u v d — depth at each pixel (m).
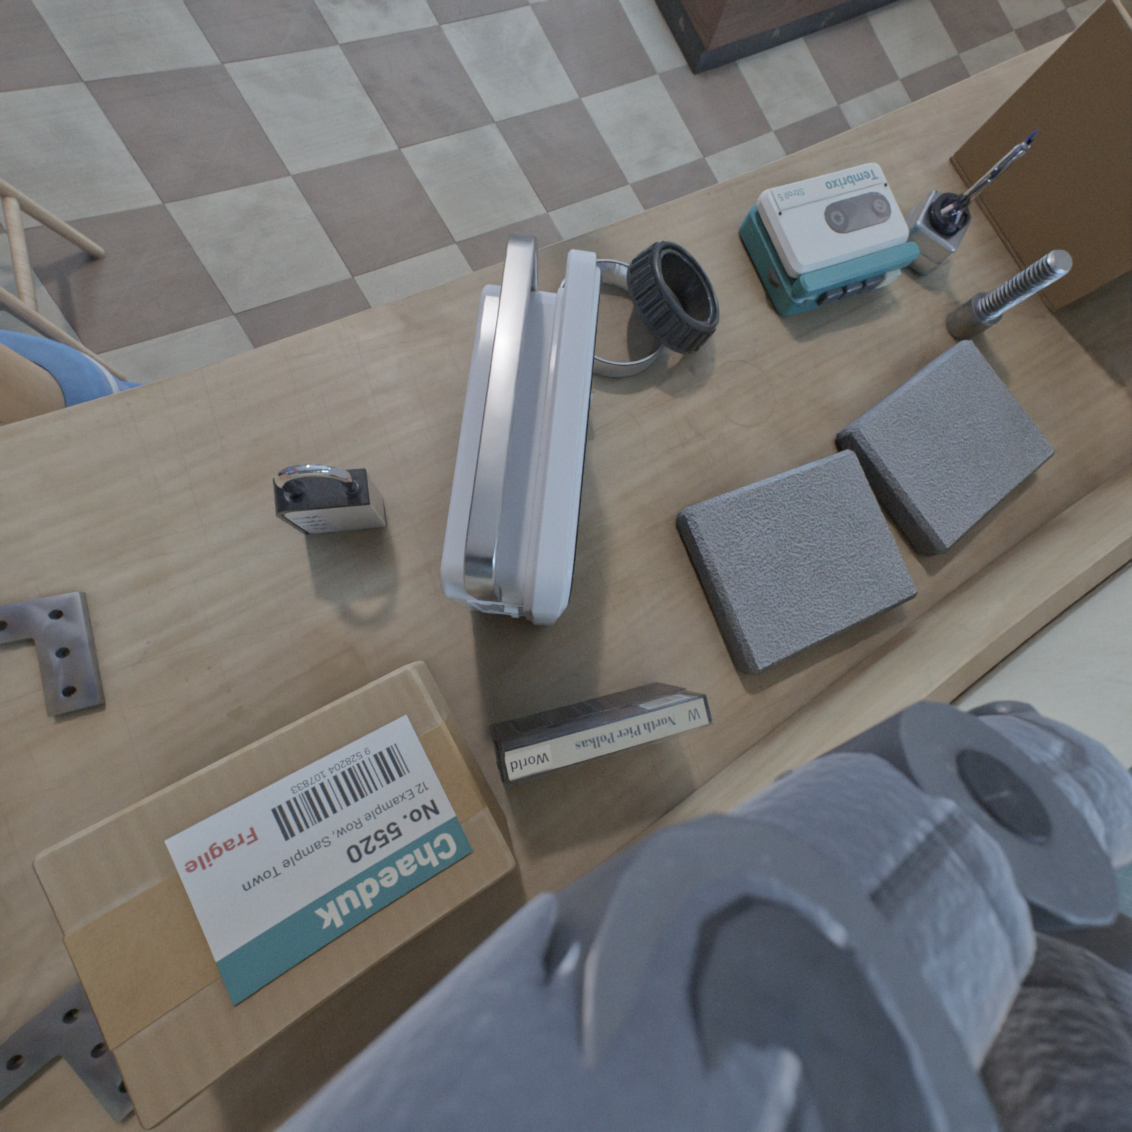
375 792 0.209
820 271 0.345
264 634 0.264
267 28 1.277
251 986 0.191
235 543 0.267
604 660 0.302
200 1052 0.187
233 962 0.191
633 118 1.492
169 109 1.194
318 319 1.194
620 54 1.514
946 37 1.829
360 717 0.214
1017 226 0.422
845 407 0.373
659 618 0.314
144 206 1.148
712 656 0.318
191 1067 0.186
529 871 0.275
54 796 0.236
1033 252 0.423
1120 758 0.197
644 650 0.309
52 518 0.252
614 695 0.291
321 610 0.272
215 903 0.192
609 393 0.330
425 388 0.303
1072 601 0.299
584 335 0.189
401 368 0.302
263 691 0.260
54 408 0.636
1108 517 0.352
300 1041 0.242
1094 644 0.264
